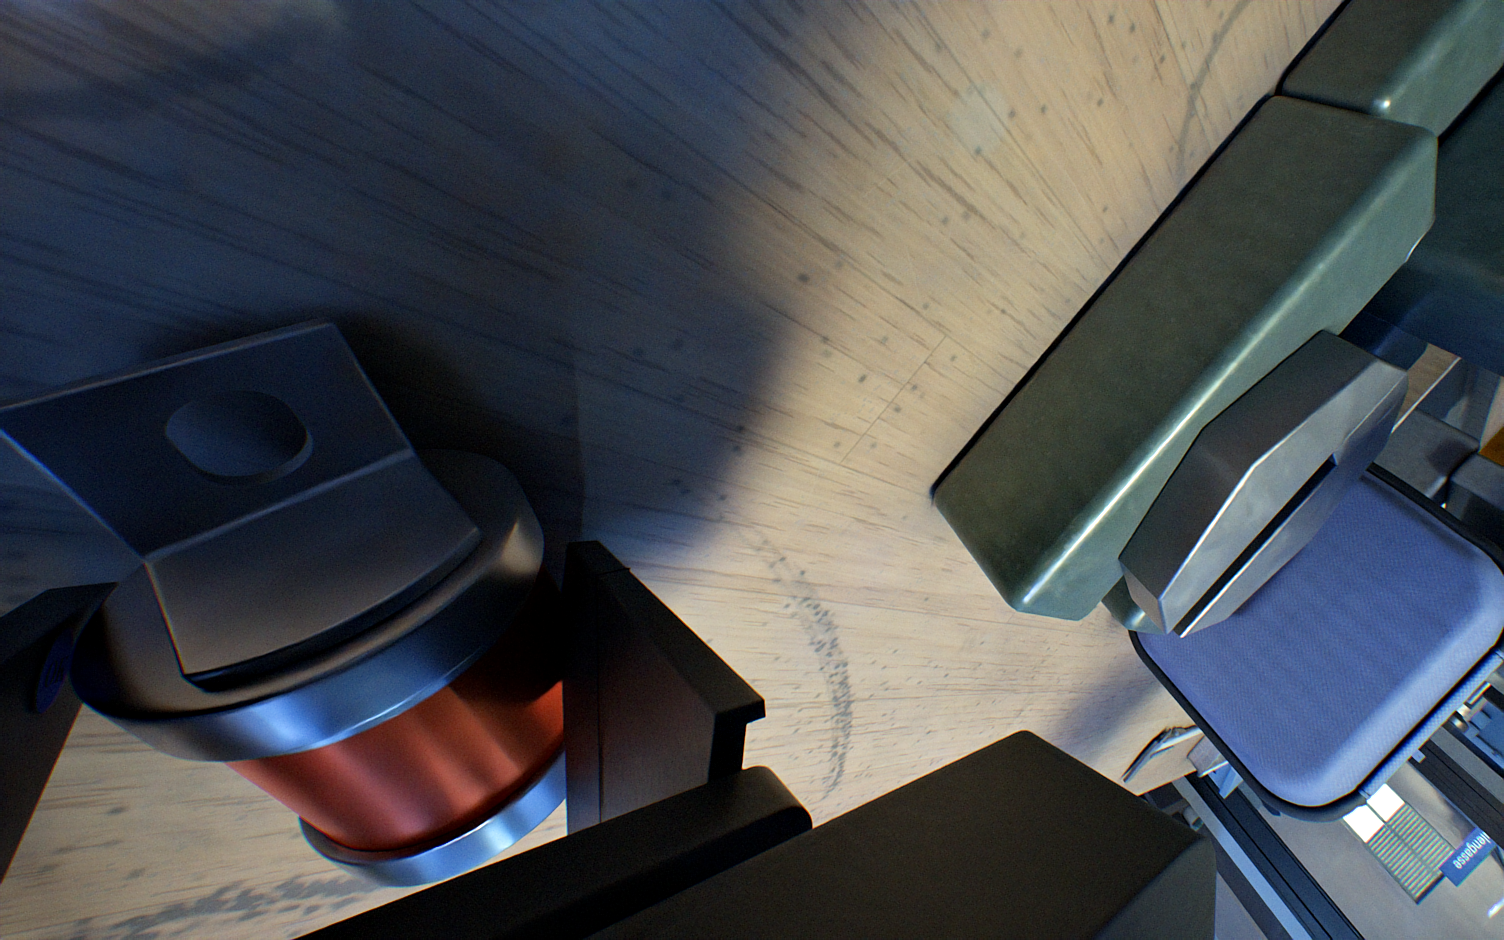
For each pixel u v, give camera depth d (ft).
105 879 0.338
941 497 0.548
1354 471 0.621
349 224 0.250
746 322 0.370
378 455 0.278
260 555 0.238
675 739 0.195
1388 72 0.469
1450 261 0.496
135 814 0.329
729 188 0.324
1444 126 0.536
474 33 0.241
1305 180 0.471
